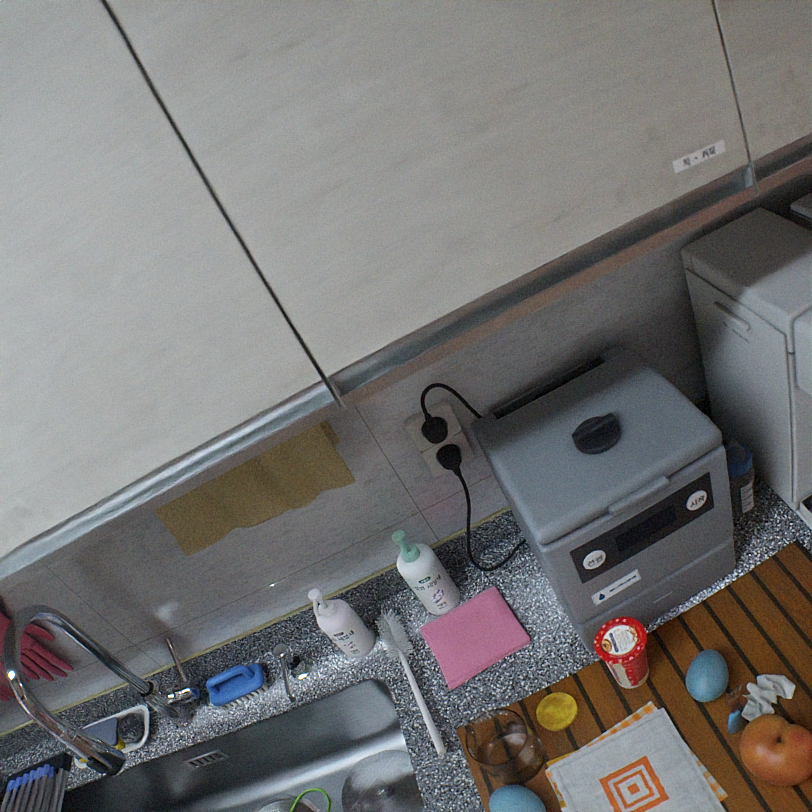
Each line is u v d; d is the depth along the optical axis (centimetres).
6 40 37.2
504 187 52.3
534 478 81.0
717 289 86.1
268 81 43.9
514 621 101.6
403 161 49.4
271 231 49.6
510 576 109.4
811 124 55.7
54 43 38.2
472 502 110.5
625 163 53.6
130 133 43.0
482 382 99.1
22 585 97.1
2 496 54.4
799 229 83.6
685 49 49.4
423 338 59.1
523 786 79.1
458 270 55.0
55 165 42.5
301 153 47.2
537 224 54.6
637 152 53.4
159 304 50.1
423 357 58.2
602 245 58.8
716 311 89.3
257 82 43.7
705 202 59.1
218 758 108.7
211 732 105.9
